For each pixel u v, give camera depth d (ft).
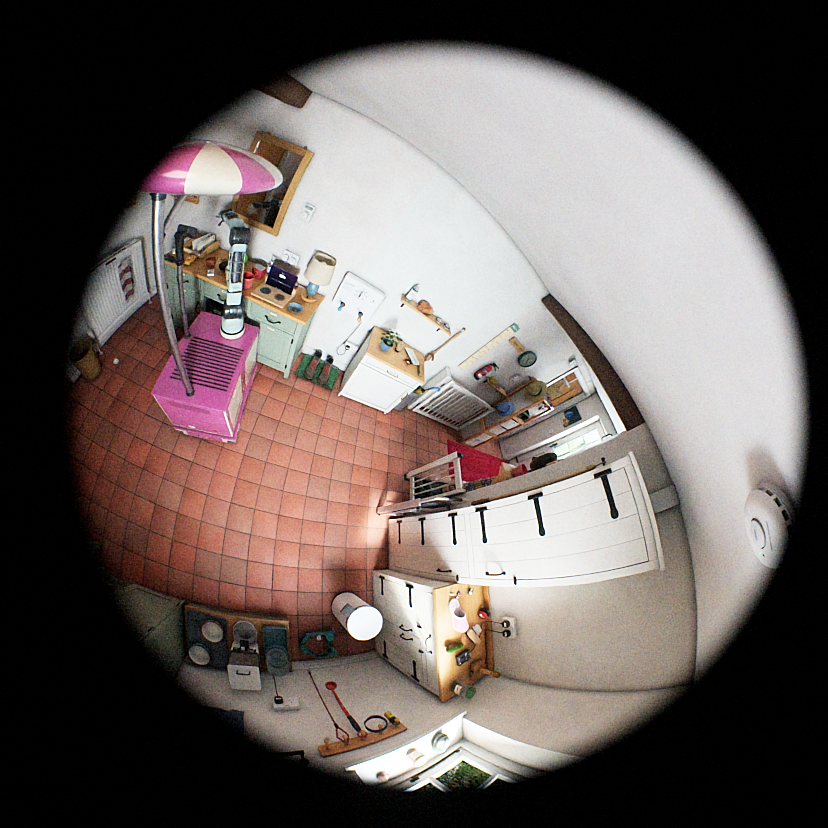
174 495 2.224
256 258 3.449
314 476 5.165
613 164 0.311
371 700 1.542
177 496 2.277
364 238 3.793
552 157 0.577
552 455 4.013
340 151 1.897
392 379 6.323
